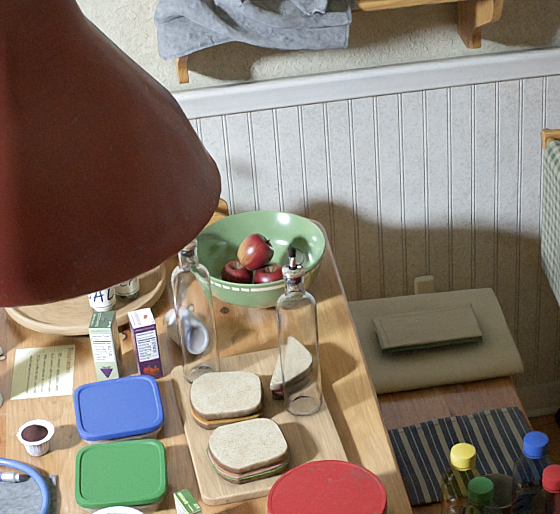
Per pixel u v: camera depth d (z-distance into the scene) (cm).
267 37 251.8
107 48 115.4
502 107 303.0
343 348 251.0
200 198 118.0
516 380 342.4
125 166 111.9
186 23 251.7
